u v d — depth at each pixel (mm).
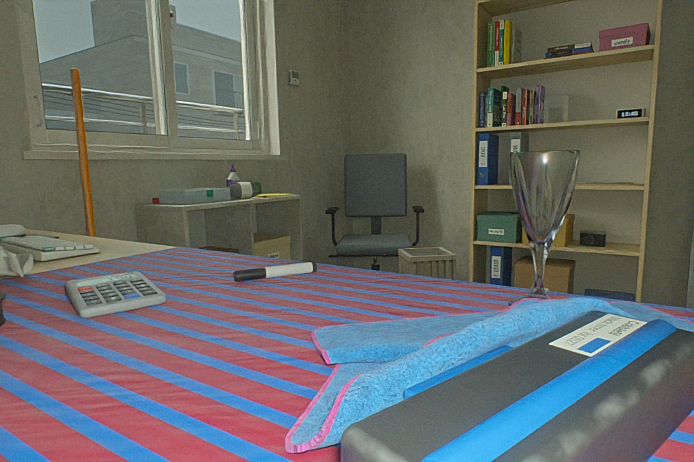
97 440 293
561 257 2791
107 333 489
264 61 2808
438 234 3224
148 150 2188
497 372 253
